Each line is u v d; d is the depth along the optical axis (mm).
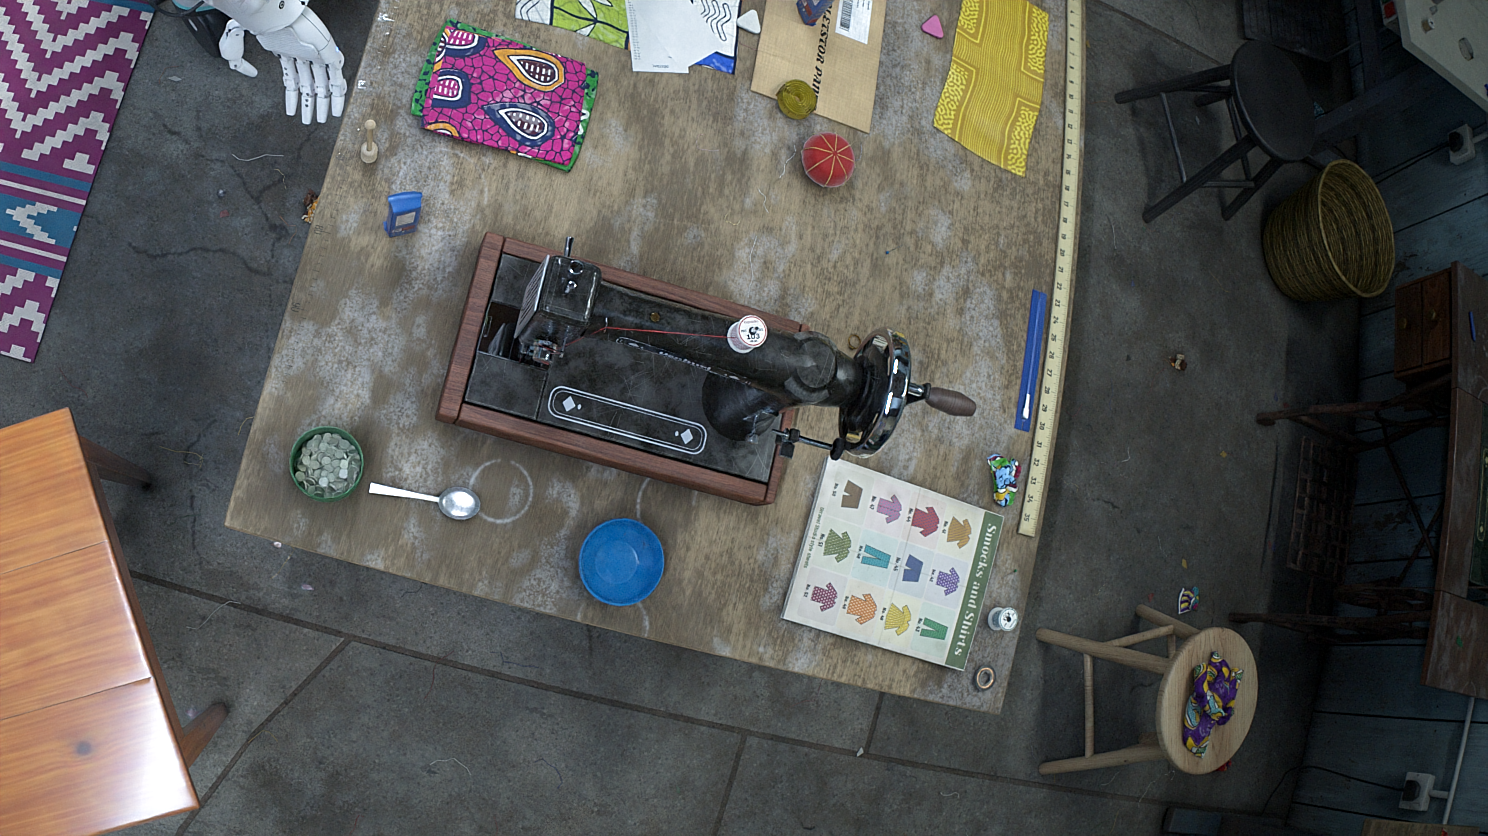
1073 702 2165
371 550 1392
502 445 1412
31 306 2319
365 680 2200
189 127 2386
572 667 2202
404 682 2199
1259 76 1946
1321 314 2310
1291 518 2222
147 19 2422
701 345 1127
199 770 2173
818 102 1482
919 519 1379
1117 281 2325
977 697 1350
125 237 2348
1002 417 1412
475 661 2205
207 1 1099
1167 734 1718
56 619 1497
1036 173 1471
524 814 2153
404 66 1494
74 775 1462
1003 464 1392
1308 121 1928
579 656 2205
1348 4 2427
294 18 1136
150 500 2260
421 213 1460
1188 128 2393
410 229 1434
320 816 2155
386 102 1485
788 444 1187
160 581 2236
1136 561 2215
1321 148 2282
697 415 1352
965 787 2142
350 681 2200
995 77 1495
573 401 1356
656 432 1349
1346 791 1888
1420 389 1684
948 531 1376
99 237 2348
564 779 2164
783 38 1498
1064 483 2248
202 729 1825
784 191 1465
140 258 2340
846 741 2166
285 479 1407
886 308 1438
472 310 1376
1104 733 2150
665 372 1361
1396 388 2091
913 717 2171
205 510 2257
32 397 2295
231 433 2281
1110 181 2366
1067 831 2115
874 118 1483
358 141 1477
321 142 2379
